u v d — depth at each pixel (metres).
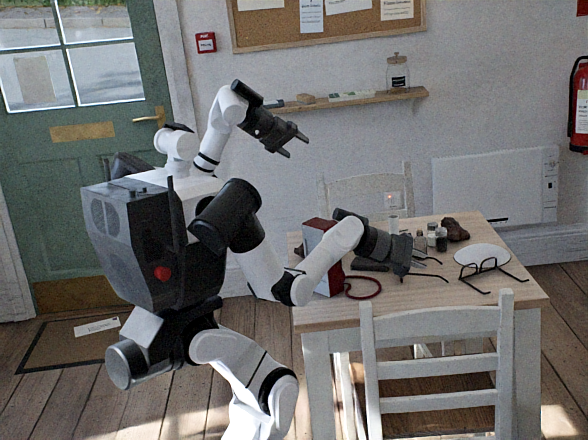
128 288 1.781
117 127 3.627
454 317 1.826
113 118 3.611
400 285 2.216
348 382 2.667
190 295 1.785
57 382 3.378
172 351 1.841
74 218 3.798
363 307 1.806
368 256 1.994
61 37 3.476
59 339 3.714
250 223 1.653
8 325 3.940
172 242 1.720
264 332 3.566
